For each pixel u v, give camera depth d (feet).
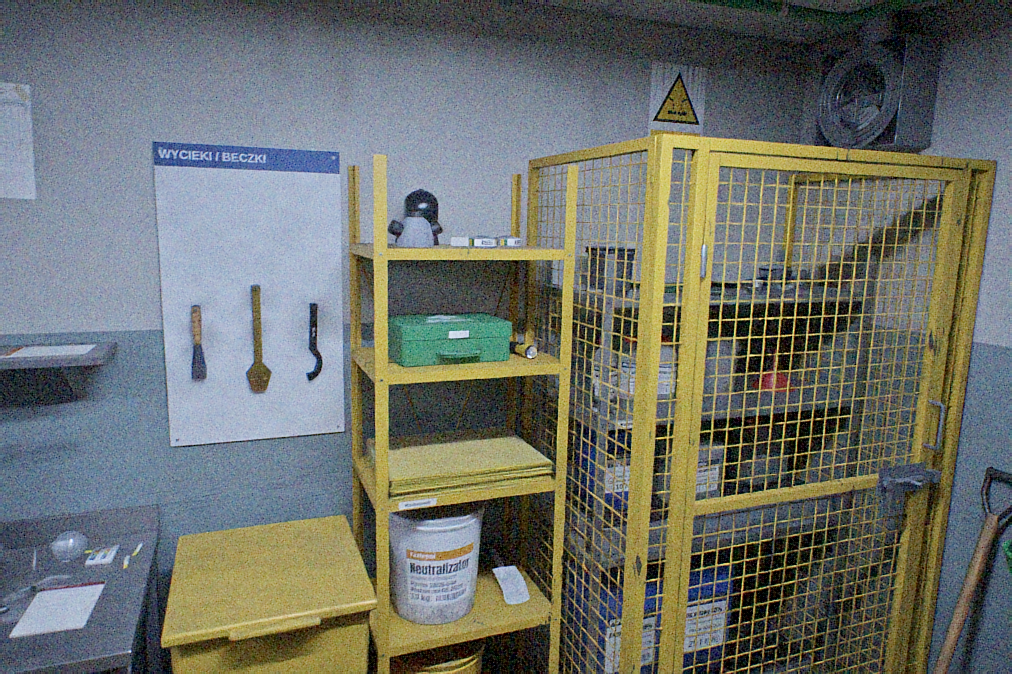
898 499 6.833
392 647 6.544
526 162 7.696
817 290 7.990
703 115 8.425
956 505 7.245
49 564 6.139
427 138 7.250
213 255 6.644
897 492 6.810
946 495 7.220
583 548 7.369
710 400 7.773
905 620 7.313
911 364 7.666
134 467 6.732
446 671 6.948
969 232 6.767
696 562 8.237
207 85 6.423
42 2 5.868
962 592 6.770
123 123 6.228
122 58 6.144
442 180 7.382
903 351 7.752
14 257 6.092
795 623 9.450
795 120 8.953
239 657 5.259
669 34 8.085
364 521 7.691
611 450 7.499
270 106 6.648
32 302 6.197
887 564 8.054
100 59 6.085
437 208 6.911
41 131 6.014
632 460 5.885
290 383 7.108
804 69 8.873
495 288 7.808
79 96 6.073
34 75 5.930
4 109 5.890
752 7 6.302
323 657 5.516
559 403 6.757
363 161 7.050
